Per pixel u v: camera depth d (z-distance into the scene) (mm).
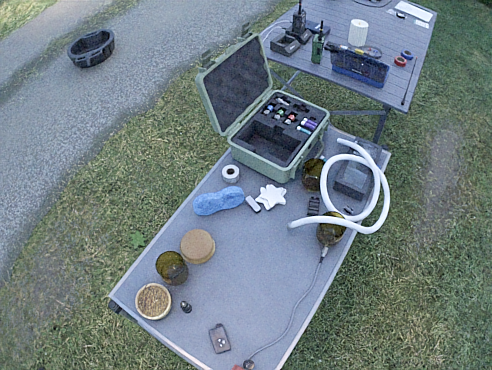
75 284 1464
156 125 2059
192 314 820
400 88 1131
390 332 1285
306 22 1372
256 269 889
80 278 1485
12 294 1411
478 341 1185
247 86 1080
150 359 1264
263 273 882
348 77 1166
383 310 1350
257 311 821
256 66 1089
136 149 1959
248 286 862
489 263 1410
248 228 963
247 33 1006
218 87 975
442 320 1281
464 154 1852
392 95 1107
